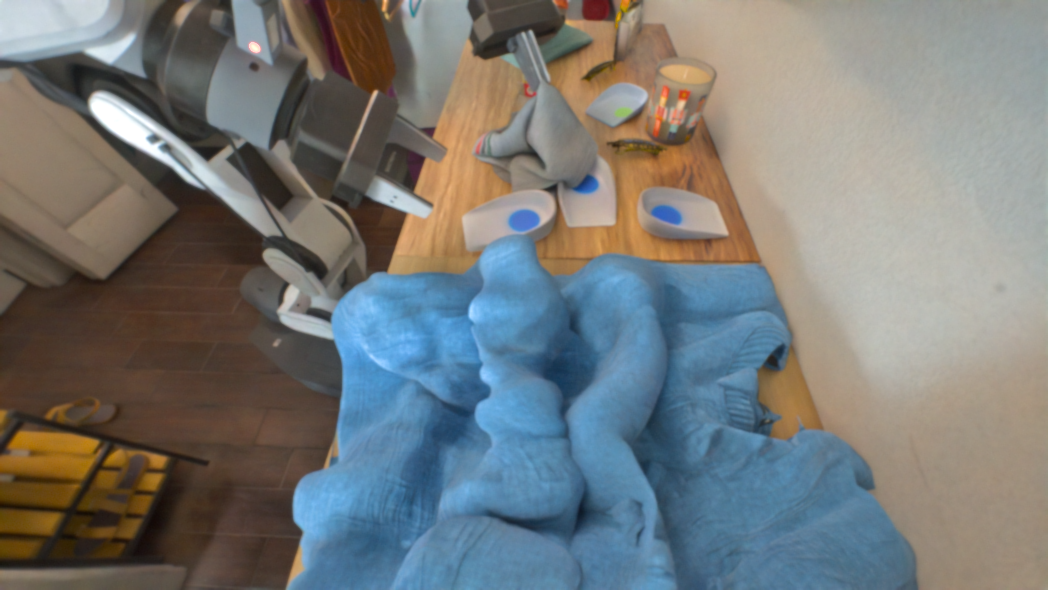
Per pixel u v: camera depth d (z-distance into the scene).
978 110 0.210
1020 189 0.190
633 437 0.269
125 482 0.976
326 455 1.172
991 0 0.202
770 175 0.423
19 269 1.418
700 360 0.316
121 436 1.184
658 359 0.283
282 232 0.732
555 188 0.497
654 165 0.534
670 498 0.281
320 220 0.822
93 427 1.197
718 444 0.280
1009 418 0.192
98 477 0.995
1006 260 0.196
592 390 0.272
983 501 0.203
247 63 0.263
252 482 1.121
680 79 0.510
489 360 0.275
